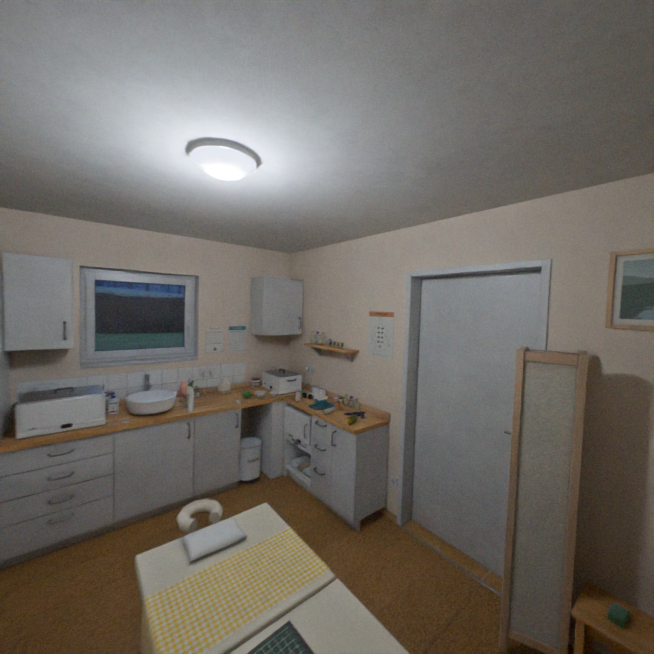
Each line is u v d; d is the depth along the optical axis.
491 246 2.070
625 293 1.563
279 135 1.263
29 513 2.130
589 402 1.677
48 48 0.862
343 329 3.221
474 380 2.300
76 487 2.283
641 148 1.278
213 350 3.436
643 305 1.514
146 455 2.560
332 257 3.354
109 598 1.928
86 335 2.813
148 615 1.216
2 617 1.793
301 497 3.015
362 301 3.005
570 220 1.739
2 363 2.176
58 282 2.355
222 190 1.884
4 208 2.381
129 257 2.903
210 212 2.338
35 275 2.274
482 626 1.825
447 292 2.464
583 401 1.497
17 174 1.736
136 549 2.318
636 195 1.534
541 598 1.605
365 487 2.586
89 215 2.518
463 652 1.682
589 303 1.676
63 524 2.248
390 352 2.735
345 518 2.685
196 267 3.281
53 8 0.743
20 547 2.111
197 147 1.331
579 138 1.220
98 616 1.816
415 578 2.139
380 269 2.826
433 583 2.104
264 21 0.760
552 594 1.583
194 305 3.405
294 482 3.270
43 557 2.220
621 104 1.018
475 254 2.153
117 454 2.432
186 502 2.844
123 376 2.922
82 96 1.059
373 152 1.376
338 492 2.657
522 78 0.919
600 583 1.645
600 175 1.533
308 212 2.266
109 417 2.586
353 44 0.819
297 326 3.734
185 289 3.319
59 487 2.231
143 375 3.025
